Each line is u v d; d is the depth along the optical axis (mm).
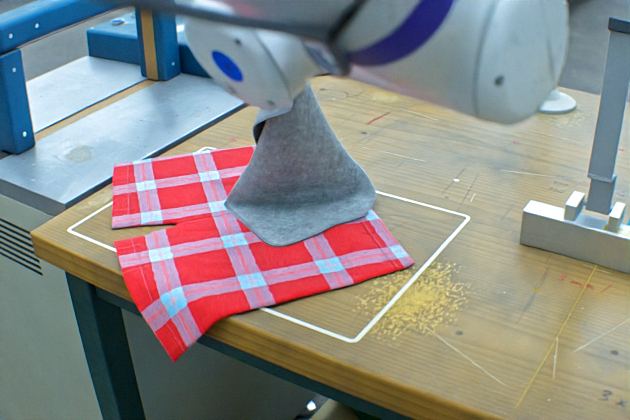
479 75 423
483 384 710
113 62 1582
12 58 1128
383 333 785
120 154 1178
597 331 769
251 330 802
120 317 1073
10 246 1191
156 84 1447
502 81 428
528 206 911
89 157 1173
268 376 1648
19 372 1393
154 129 1258
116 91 1425
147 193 1051
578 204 873
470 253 909
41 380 1346
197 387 1429
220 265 892
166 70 1448
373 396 744
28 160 1173
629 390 686
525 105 454
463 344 764
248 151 1158
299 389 1786
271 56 508
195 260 902
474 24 405
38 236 970
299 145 942
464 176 1082
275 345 791
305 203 1006
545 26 443
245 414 1603
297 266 886
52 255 967
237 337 820
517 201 1015
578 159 1122
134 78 1485
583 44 4594
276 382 1684
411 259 892
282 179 969
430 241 936
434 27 388
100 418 1270
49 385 1334
